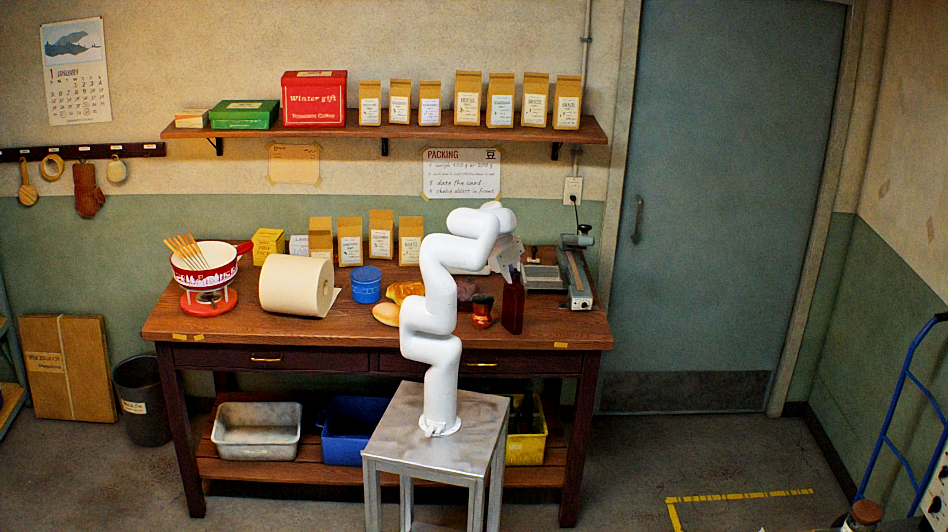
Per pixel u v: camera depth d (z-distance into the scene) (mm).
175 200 3260
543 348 2754
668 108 3175
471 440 2406
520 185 3283
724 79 3120
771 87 3135
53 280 3411
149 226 3310
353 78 3058
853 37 2987
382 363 2801
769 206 3383
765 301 3602
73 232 3307
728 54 3071
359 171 3235
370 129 2867
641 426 3804
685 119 3197
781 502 3317
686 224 3414
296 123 2867
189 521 3109
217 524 3110
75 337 3471
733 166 3295
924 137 2764
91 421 3608
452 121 2982
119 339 3563
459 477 2289
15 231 3291
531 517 3246
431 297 2208
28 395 3642
